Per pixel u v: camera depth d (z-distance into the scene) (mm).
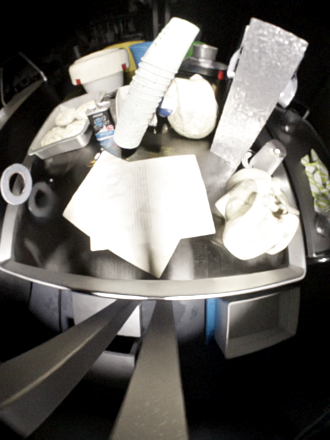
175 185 340
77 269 286
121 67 366
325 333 844
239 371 831
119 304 347
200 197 336
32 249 291
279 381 723
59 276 269
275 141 268
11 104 791
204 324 981
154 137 387
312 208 364
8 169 227
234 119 249
